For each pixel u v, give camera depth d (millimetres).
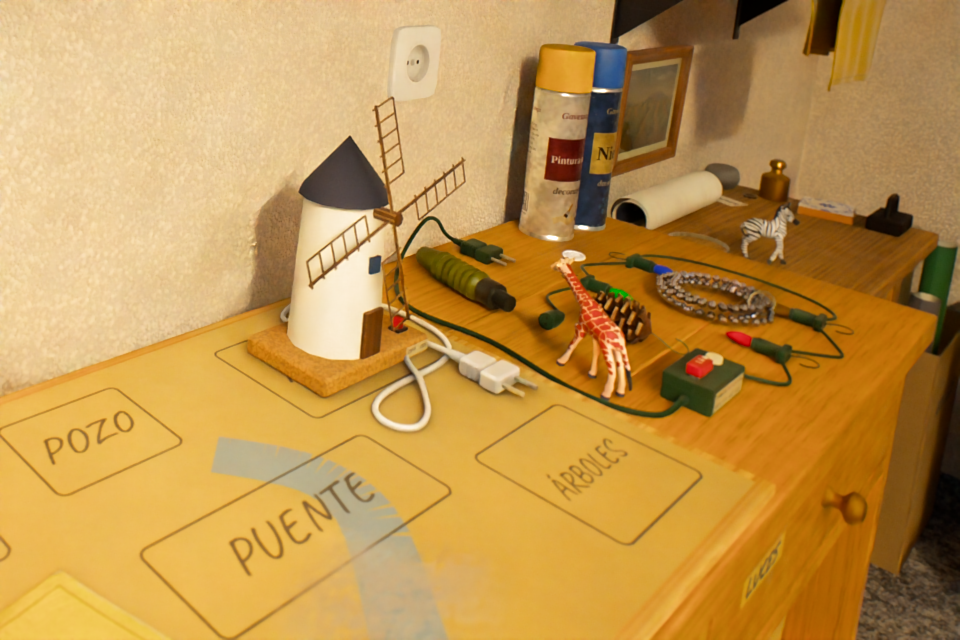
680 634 486
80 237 710
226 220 817
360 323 700
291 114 853
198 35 759
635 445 634
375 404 659
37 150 670
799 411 710
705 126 1594
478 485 577
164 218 766
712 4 1525
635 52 1303
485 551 516
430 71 982
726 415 698
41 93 664
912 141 1878
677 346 812
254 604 466
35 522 518
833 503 746
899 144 1896
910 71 1873
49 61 665
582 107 1049
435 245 1060
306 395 674
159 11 727
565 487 580
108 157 715
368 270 697
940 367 1605
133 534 513
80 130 693
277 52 827
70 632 438
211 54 772
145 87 729
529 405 679
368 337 701
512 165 1153
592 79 1055
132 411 639
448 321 835
